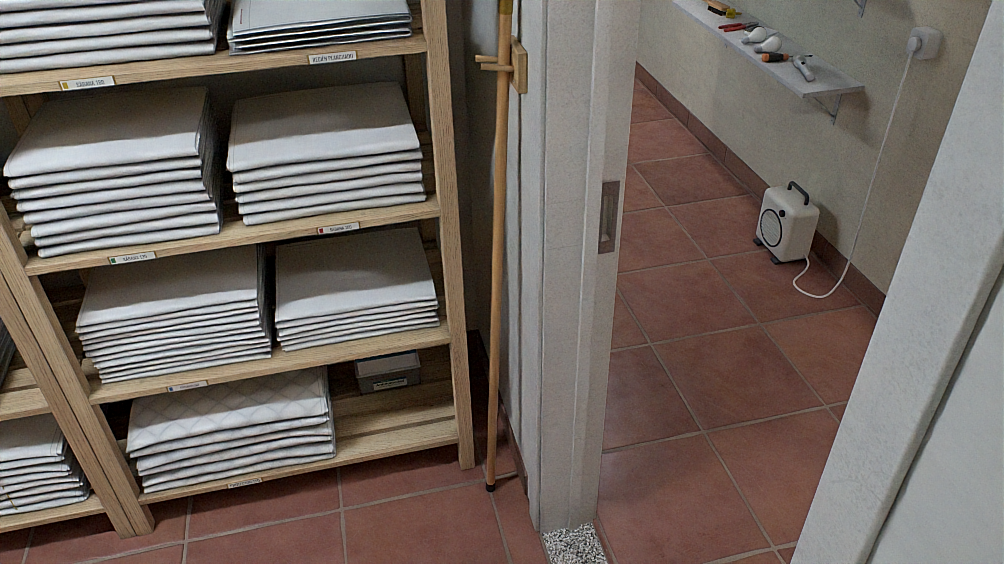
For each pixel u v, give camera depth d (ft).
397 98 5.946
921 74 7.846
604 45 4.166
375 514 6.987
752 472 7.272
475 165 7.063
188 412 6.479
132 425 6.422
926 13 7.654
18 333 5.380
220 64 4.638
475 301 8.360
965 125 1.421
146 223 5.225
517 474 7.326
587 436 6.146
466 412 6.912
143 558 6.675
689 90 13.007
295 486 7.262
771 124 10.710
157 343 5.864
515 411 7.050
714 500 7.025
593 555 6.594
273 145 5.326
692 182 11.730
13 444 6.213
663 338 8.846
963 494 1.631
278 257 6.741
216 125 5.891
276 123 5.607
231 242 5.361
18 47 4.482
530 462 6.479
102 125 5.225
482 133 6.461
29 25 4.435
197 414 6.463
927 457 1.722
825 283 9.611
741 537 6.707
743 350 8.650
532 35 4.273
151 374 6.018
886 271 8.846
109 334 5.709
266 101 5.942
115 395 5.898
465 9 6.326
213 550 6.723
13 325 5.334
